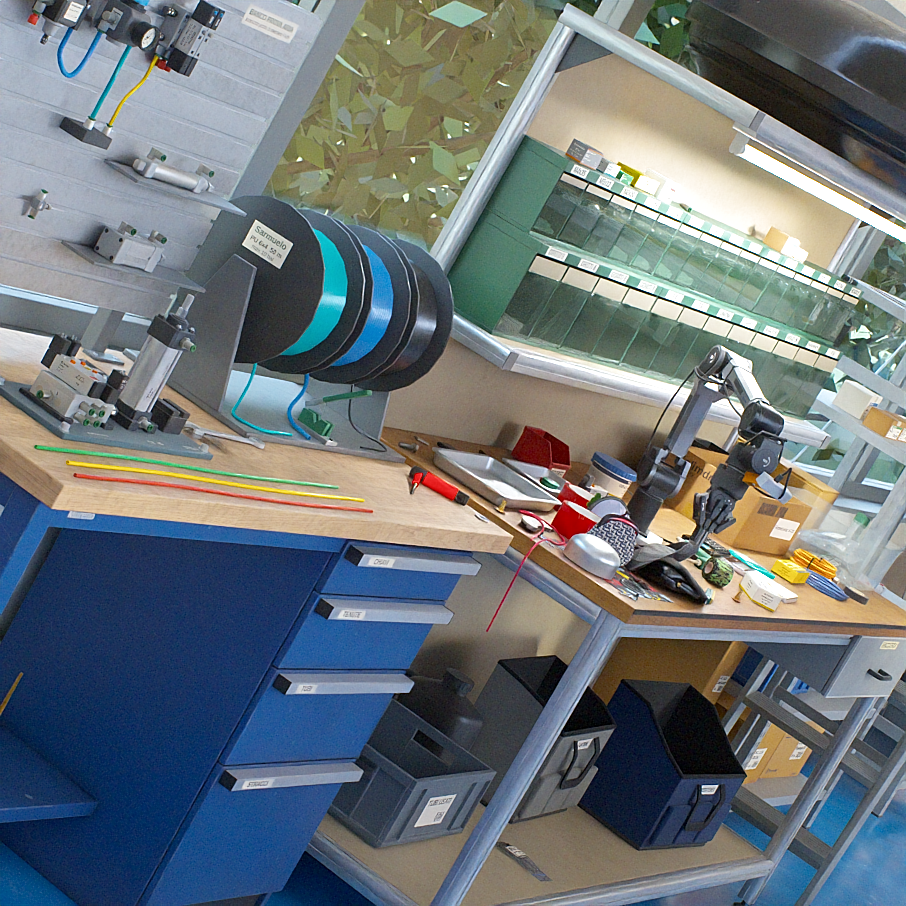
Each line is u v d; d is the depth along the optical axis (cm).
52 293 425.6
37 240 414.8
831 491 693.7
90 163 415.2
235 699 454.7
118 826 463.2
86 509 367.3
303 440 466.4
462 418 558.5
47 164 406.5
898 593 954.4
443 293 495.3
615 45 499.6
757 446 521.9
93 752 466.7
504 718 589.8
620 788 625.6
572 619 672.3
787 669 629.5
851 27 526.4
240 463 428.6
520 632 648.8
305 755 479.6
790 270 633.4
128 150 421.4
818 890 683.0
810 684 626.7
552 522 521.1
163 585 463.0
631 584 506.3
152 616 463.5
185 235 447.4
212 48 424.8
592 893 572.8
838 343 1730.3
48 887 466.3
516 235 510.1
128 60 408.8
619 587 499.1
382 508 453.8
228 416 452.0
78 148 412.0
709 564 558.6
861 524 695.7
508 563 501.0
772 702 698.7
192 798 456.9
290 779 472.5
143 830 460.8
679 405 589.4
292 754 474.9
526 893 549.1
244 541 418.8
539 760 496.7
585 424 612.4
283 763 474.1
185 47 410.0
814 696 760.6
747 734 705.4
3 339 422.5
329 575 448.8
